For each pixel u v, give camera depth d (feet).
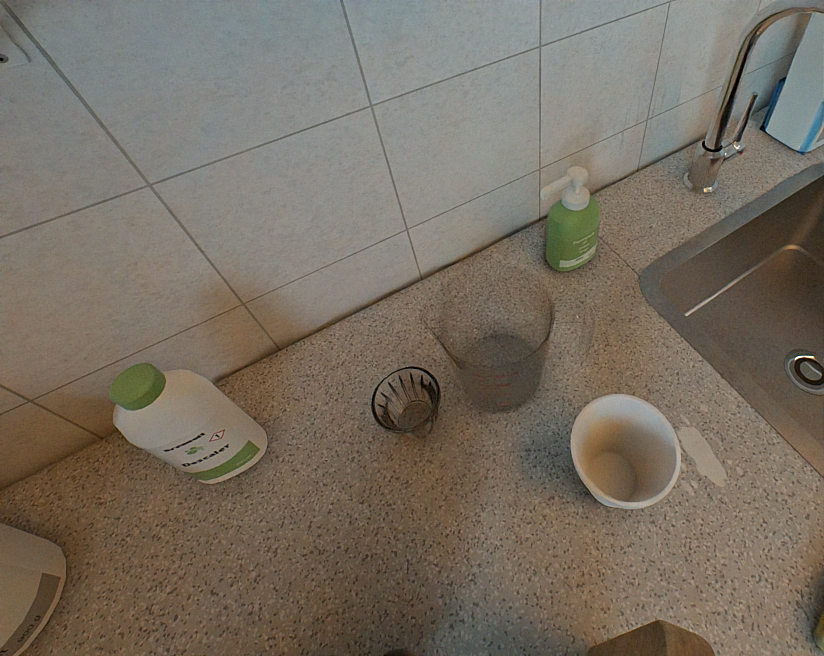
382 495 1.643
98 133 1.245
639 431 1.565
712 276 2.661
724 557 1.485
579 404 1.835
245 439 1.627
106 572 1.527
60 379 1.616
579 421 1.462
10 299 1.376
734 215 2.466
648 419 1.508
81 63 1.140
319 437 1.786
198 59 1.267
